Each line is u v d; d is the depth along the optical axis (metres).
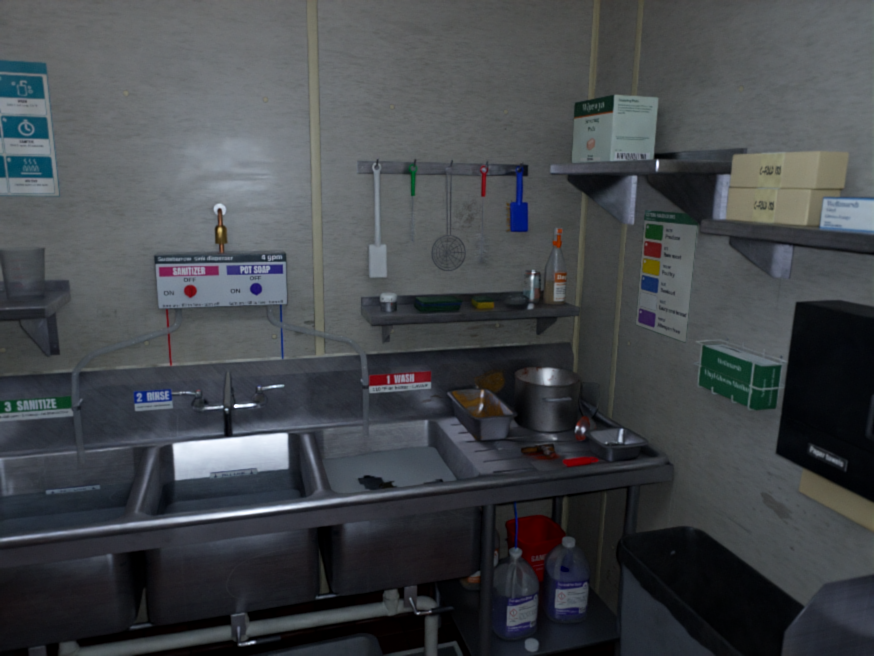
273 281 2.275
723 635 1.924
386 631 2.698
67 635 1.773
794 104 1.644
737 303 1.865
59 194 2.109
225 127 2.208
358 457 2.448
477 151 2.471
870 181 1.459
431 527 2.020
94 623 1.787
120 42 2.071
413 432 2.518
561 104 2.526
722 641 1.533
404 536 2.000
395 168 2.392
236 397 2.358
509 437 2.361
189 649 2.556
